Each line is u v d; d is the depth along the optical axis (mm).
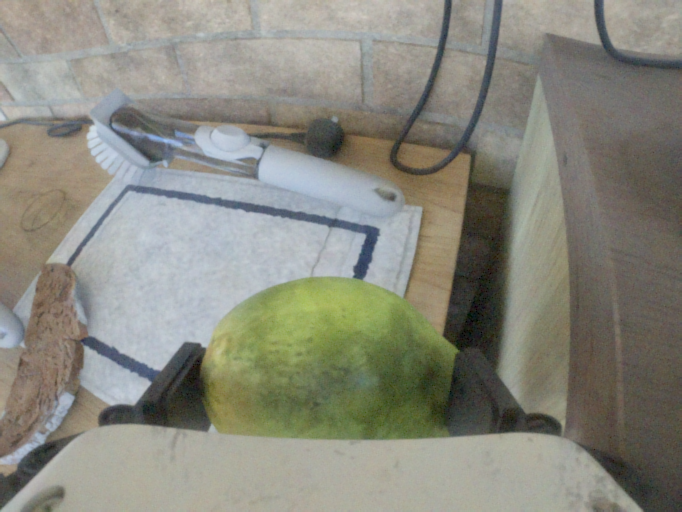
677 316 107
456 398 123
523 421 87
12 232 389
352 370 109
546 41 272
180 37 419
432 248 327
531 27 294
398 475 54
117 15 405
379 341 118
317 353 107
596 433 99
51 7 419
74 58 483
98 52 464
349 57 383
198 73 452
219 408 103
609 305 116
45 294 299
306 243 336
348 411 106
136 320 298
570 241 176
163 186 402
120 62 467
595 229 143
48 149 507
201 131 334
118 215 380
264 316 111
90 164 457
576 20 272
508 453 57
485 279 492
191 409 110
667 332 104
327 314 115
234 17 380
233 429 103
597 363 115
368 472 55
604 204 143
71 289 296
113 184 416
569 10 268
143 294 314
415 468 55
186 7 380
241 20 381
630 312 111
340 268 317
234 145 327
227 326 112
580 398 120
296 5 352
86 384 261
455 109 392
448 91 379
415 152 409
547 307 195
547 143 255
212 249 340
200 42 415
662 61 228
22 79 547
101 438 57
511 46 316
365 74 399
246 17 377
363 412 109
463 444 61
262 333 107
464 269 581
